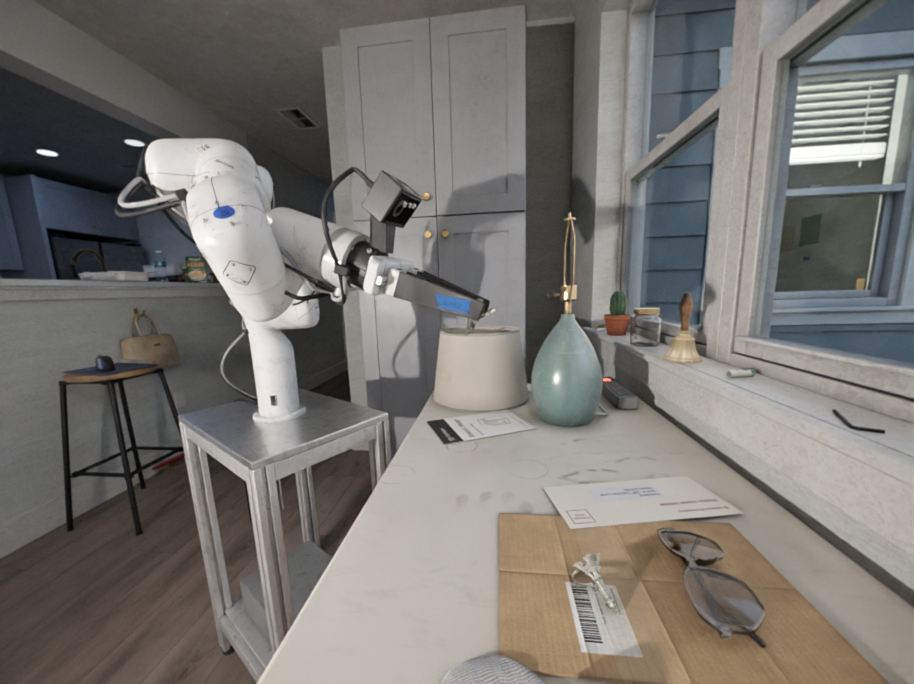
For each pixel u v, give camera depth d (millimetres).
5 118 2625
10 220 3542
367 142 1520
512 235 1510
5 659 1055
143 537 1601
